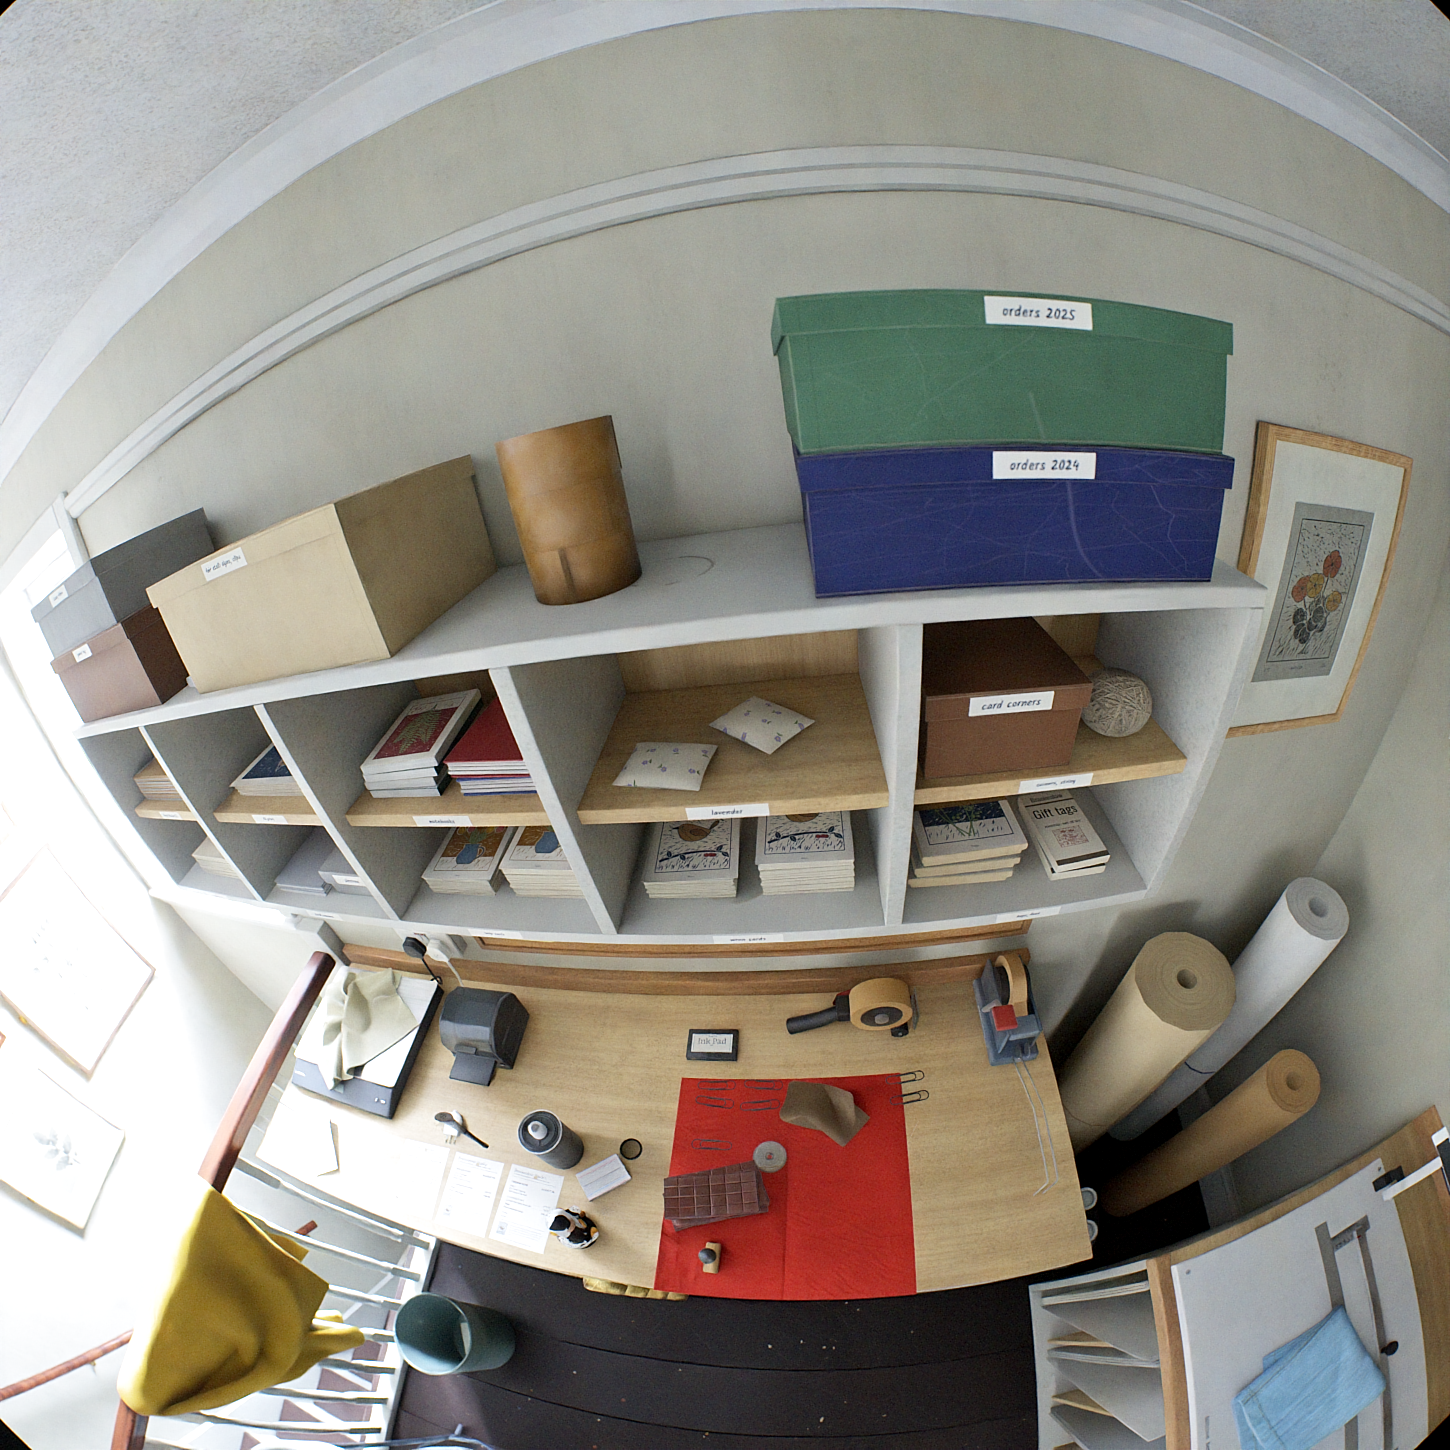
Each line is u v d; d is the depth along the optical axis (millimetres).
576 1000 1078
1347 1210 303
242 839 659
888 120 336
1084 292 404
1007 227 382
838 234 412
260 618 420
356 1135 802
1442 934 422
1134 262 372
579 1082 917
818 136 355
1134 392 277
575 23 273
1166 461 291
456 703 650
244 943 1357
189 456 546
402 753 567
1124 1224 952
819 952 960
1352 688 568
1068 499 322
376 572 412
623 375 506
